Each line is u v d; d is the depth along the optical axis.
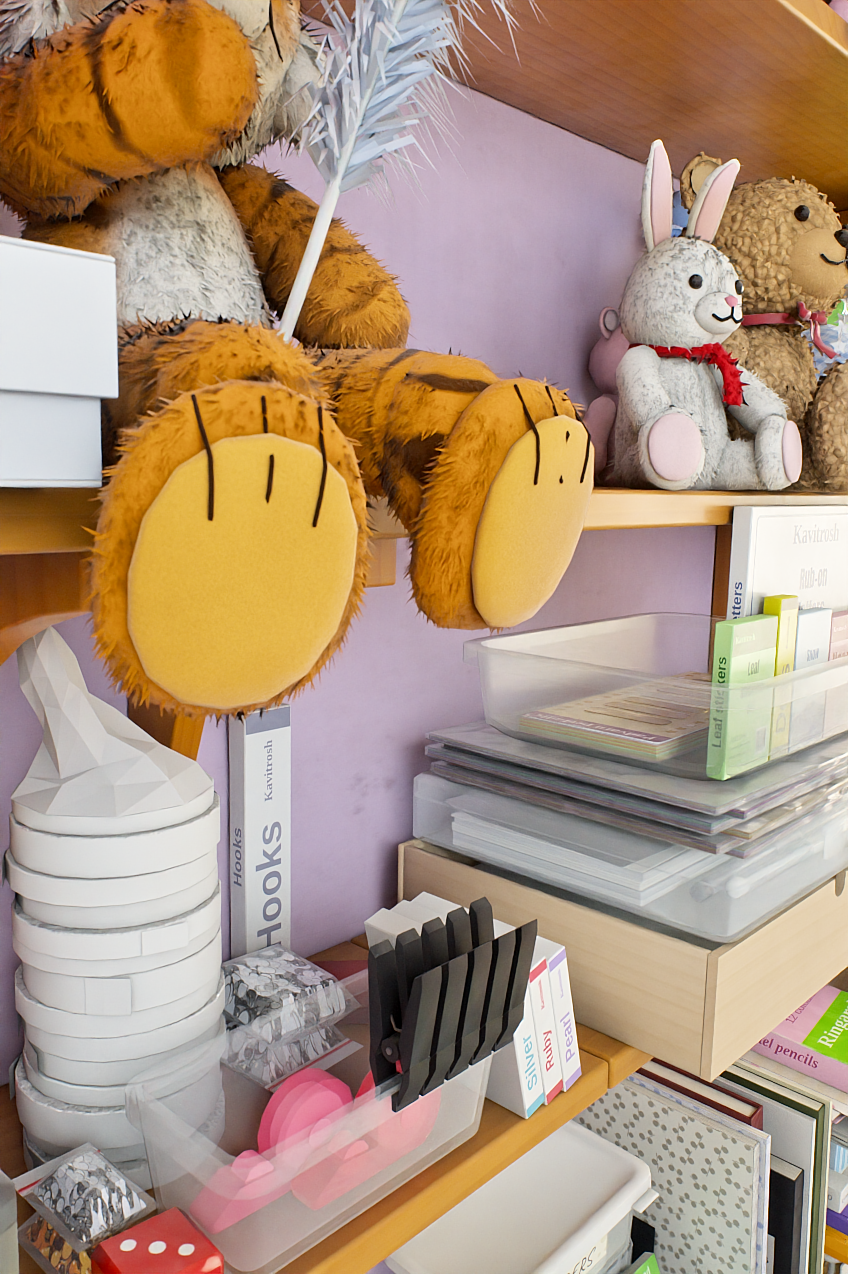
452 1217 0.758
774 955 0.606
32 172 0.331
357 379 0.363
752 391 0.600
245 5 0.349
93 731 0.456
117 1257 0.378
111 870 0.445
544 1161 0.803
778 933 0.607
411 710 0.752
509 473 0.335
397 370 0.357
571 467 0.357
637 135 0.810
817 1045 0.879
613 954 0.598
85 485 0.272
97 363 0.266
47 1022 0.459
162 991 0.461
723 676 0.567
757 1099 0.832
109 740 0.460
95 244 0.371
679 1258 0.849
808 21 0.609
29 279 0.251
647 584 0.972
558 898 0.625
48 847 0.445
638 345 0.593
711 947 0.630
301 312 0.419
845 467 0.593
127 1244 0.384
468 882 0.671
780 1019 0.624
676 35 0.628
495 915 0.657
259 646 0.284
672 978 0.572
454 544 0.343
